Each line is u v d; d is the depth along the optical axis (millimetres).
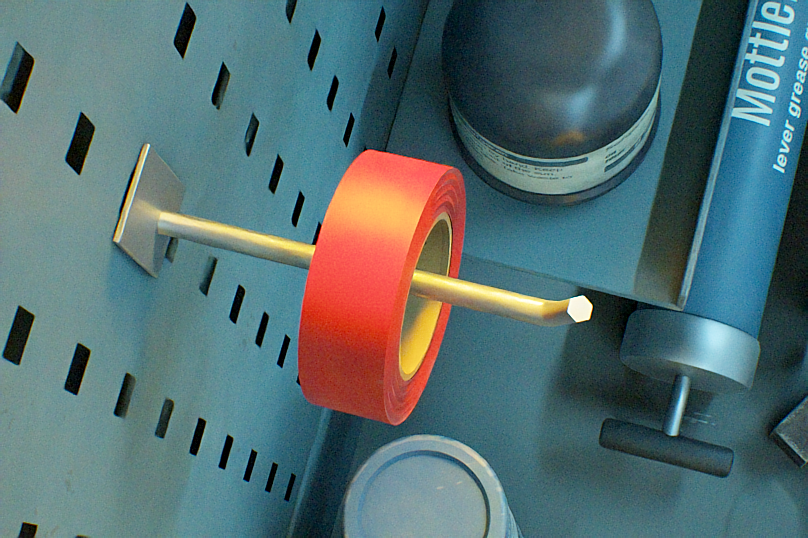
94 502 374
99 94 315
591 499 763
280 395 544
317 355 348
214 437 470
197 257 409
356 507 538
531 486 767
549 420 773
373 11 539
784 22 745
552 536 761
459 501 537
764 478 757
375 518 539
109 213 337
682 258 585
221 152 407
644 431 733
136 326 374
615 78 518
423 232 351
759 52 743
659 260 586
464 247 595
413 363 376
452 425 777
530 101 518
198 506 471
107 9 308
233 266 445
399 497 540
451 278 353
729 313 721
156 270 372
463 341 786
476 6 527
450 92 541
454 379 782
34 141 289
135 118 338
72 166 394
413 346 381
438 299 352
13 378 307
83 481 362
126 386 479
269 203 467
